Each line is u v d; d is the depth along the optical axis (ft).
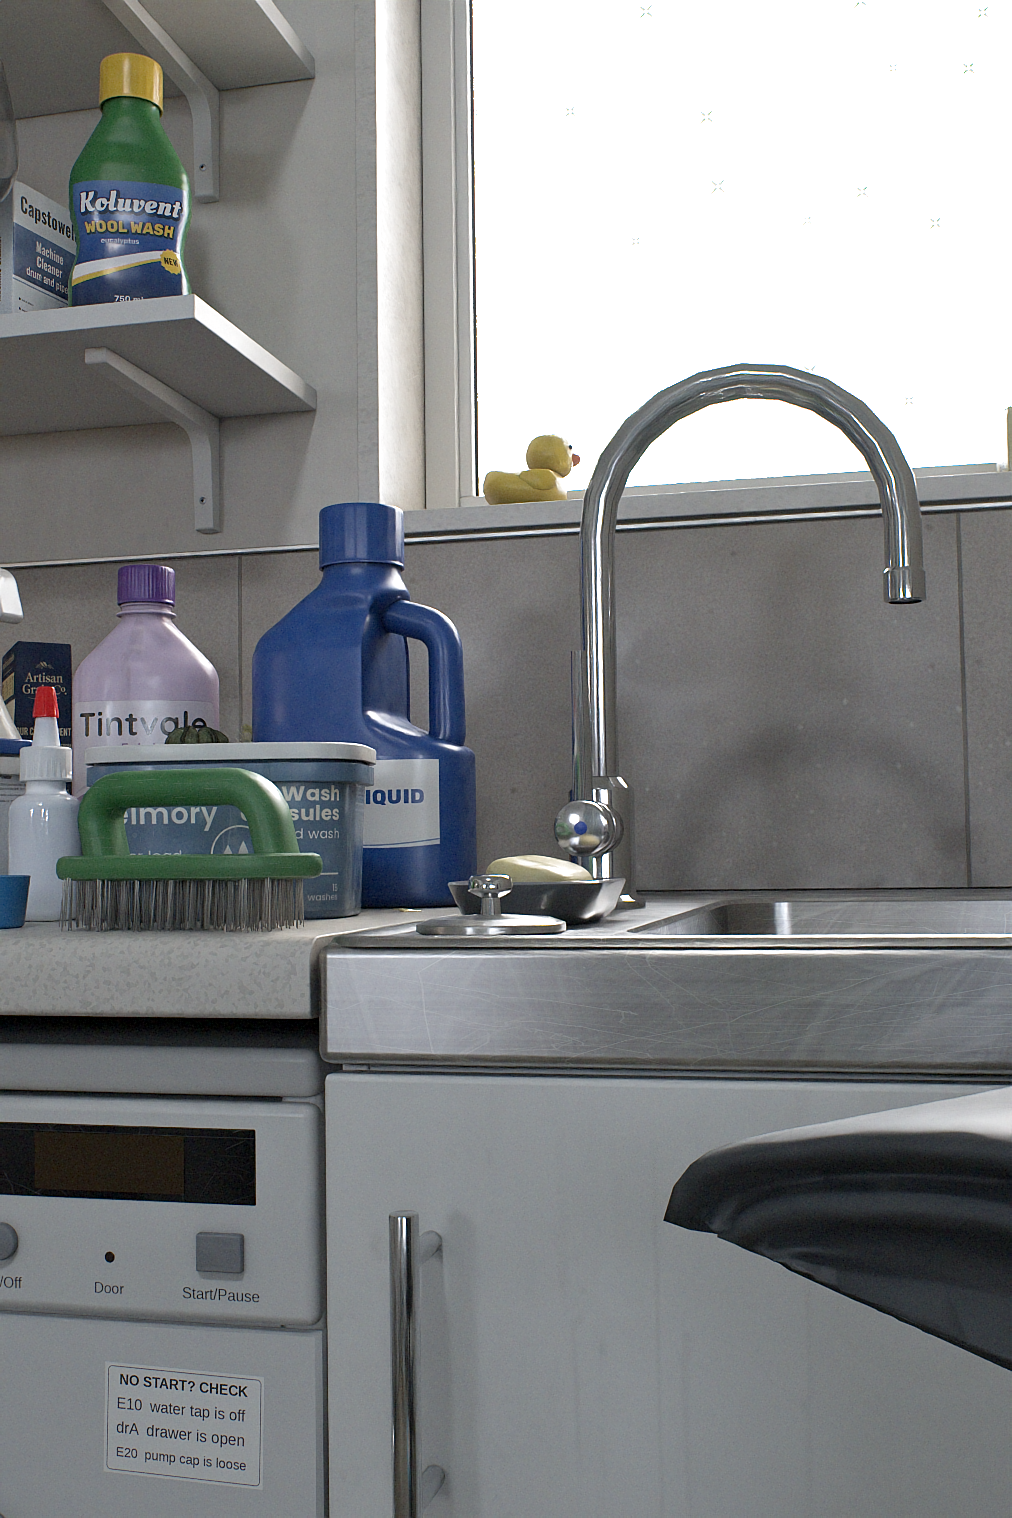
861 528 4.141
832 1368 2.028
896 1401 2.008
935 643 4.082
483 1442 2.127
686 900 3.725
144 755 2.804
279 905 2.416
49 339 3.878
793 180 4.767
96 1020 2.781
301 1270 2.301
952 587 4.079
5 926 2.601
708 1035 2.080
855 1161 0.777
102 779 2.512
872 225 4.706
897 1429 2.005
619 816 3.206
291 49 4.427
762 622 4.187
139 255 4.020
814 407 3.211
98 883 2.461
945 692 4.070
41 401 4.405
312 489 4.534
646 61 4.892
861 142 4.726
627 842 3.236
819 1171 0.805
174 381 4.241
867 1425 2.014
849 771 4.115
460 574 4.386
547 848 4.289
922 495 4.102
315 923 2.652
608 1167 2.108
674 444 4.809
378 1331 2.169
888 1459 2.006
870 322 4.692
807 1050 2.050
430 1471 2.116
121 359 4.015
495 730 4.340
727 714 4.196
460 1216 2.151
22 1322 2.414
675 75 4.869
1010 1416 1.975
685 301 4.824
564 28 4.959
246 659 4.520
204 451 4.543
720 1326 2.063
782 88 4.790
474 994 2.156
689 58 4.861
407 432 4.724
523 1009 2.139
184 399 4.374
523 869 2.581
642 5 4.905
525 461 4.914
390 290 4.596
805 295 4.741
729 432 4.772
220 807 2.802
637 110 4.891
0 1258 2.399
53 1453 2.391
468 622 4.373
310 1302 2.299
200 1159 2.344
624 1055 2.104
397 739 3.330
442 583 4.397
